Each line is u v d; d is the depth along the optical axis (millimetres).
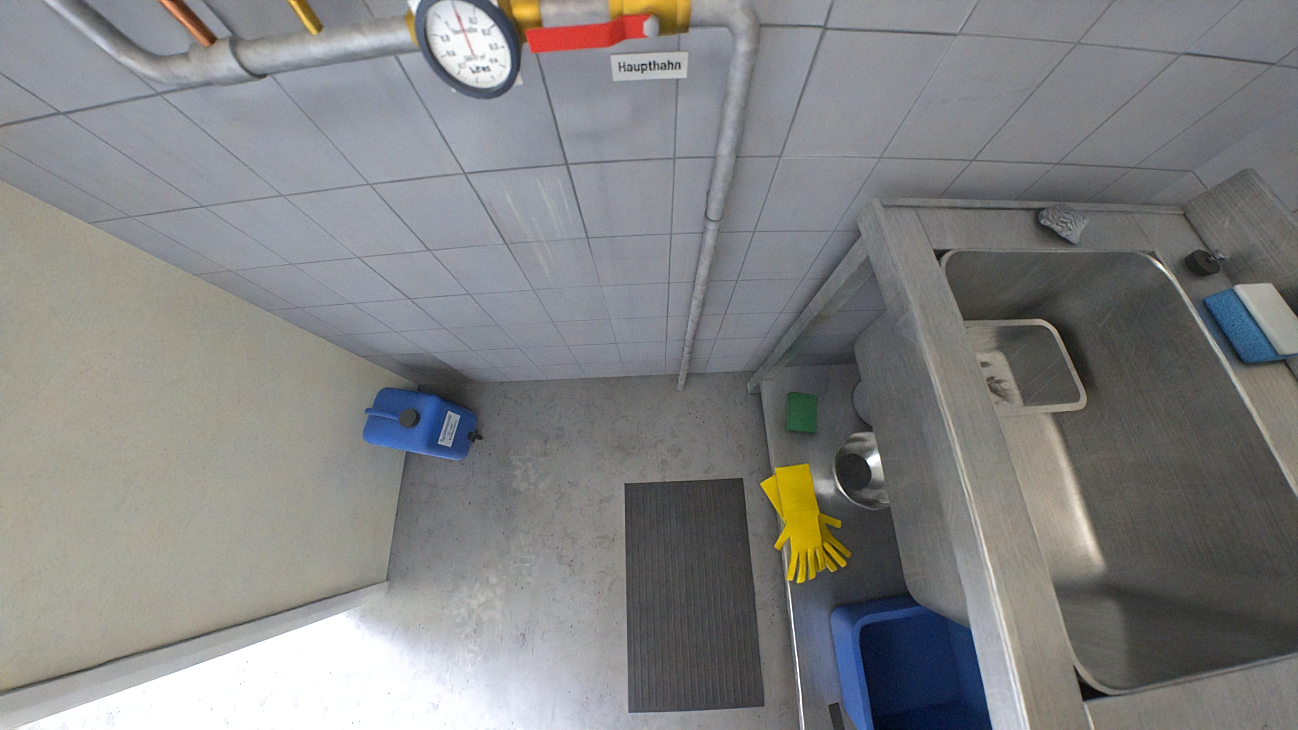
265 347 753
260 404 736
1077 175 464
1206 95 341
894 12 296
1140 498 450
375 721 934
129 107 327
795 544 898
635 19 244
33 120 323
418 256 617
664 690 955
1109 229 443
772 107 389
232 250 558
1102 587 465
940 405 360
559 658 995
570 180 483
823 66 344
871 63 340
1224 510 363
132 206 449
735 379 1298
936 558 444
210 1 259
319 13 278
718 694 947
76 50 273
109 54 238
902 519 518
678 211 548
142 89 313
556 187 493
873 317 917
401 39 258
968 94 365
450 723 934
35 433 412
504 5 238
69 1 208
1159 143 406
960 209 457
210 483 628
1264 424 334
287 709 943
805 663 813
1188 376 399
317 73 324
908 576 502
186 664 549
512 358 1107
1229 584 352
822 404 1052
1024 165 453
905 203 455
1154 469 435
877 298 820
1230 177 405
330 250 582
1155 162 434
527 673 981
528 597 1058
